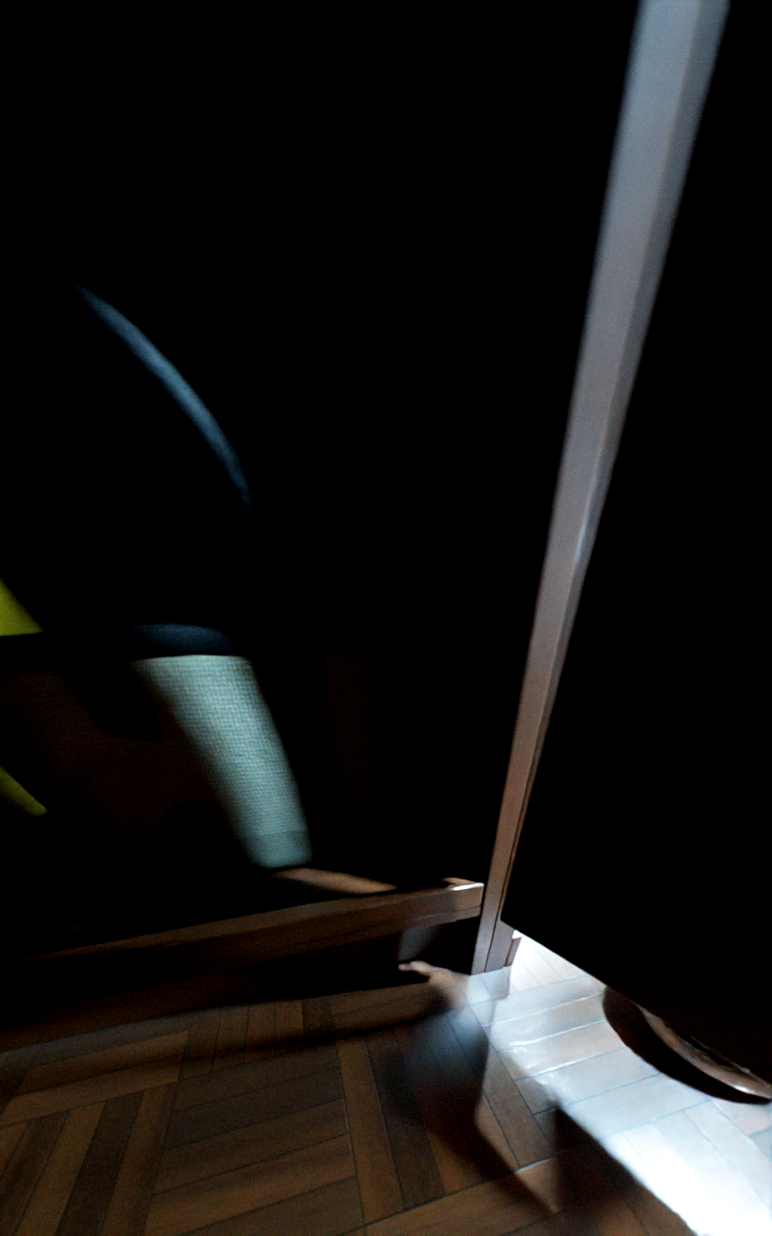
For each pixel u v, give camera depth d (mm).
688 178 58
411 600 219
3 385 347
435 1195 200
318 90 160
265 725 214
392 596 248
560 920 174
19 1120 244
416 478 173
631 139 69
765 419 64
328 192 177
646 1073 250
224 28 249
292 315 284
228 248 328
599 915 153
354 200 157
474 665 171
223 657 188
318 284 219
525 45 79
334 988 328
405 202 128
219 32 261
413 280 135
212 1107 245
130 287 297
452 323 122
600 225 75
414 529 190
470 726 192
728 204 57
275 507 450
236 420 396
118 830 237
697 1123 223
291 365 327
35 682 173
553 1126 225
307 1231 190
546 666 139
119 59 268
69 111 183
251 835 269
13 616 238
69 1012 274
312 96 166
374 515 238
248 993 321
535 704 150
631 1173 204
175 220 314
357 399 212
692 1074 248
